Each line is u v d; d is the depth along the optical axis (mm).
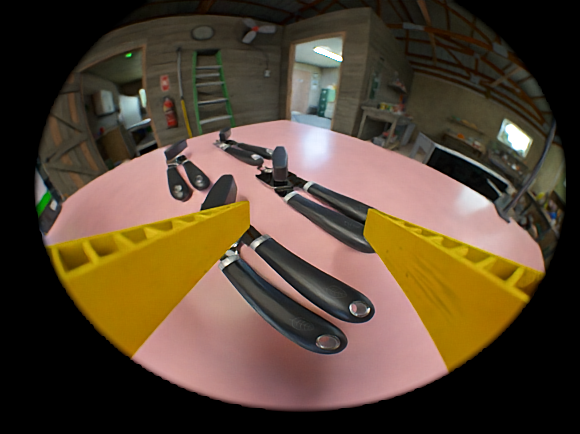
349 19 758
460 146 2651
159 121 1291
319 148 352
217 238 50
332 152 337
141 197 163
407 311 69
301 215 170
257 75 1834
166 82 1018
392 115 1394
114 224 106
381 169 285
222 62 1330
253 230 133
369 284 100
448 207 189
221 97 1729
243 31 1070
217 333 52
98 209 112
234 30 986
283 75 2037
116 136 1265
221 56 1246
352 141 430
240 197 189
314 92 5095
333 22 898
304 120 4288
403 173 280
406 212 180
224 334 53
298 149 338
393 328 58
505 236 104
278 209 176
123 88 1581
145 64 612
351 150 360
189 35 683
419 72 2434
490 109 1363
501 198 668
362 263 119
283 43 1578
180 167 247
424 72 2318
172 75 1008
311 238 144
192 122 1667
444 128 2807
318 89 5113
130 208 139
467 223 153
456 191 237
